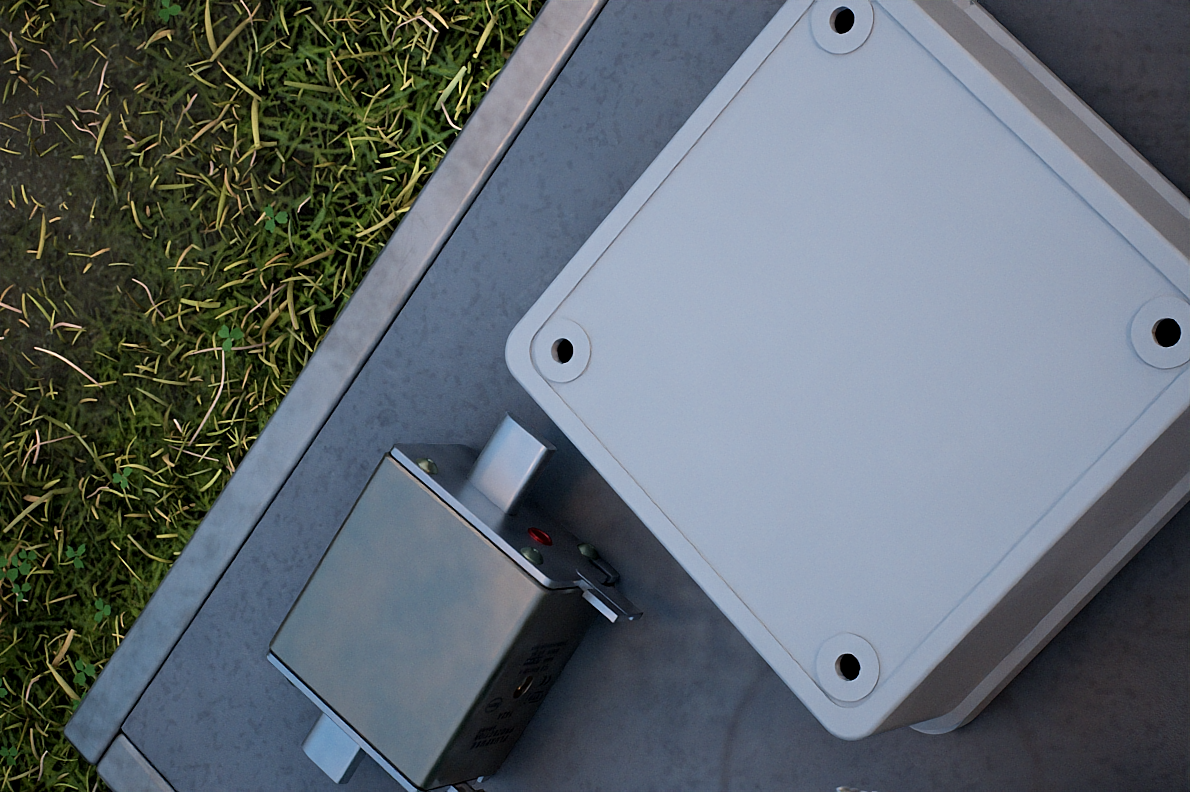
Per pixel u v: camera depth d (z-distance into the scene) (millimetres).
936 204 376
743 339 391
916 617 376
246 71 1233
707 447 393
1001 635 391
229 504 498
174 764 503
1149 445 359
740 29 447
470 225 473
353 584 449
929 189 377
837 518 382
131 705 509
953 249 375
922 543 376
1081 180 365
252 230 1229
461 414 473
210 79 1244
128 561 1260
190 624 503
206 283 1242
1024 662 411
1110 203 363
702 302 395
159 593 506
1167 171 409
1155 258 359
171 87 1255
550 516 462
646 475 399
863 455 381
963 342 373
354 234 1200
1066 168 366
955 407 374
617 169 458
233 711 496
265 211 1198
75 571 1277
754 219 391
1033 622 400
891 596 378
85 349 1278
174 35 1255
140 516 1250
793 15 388
